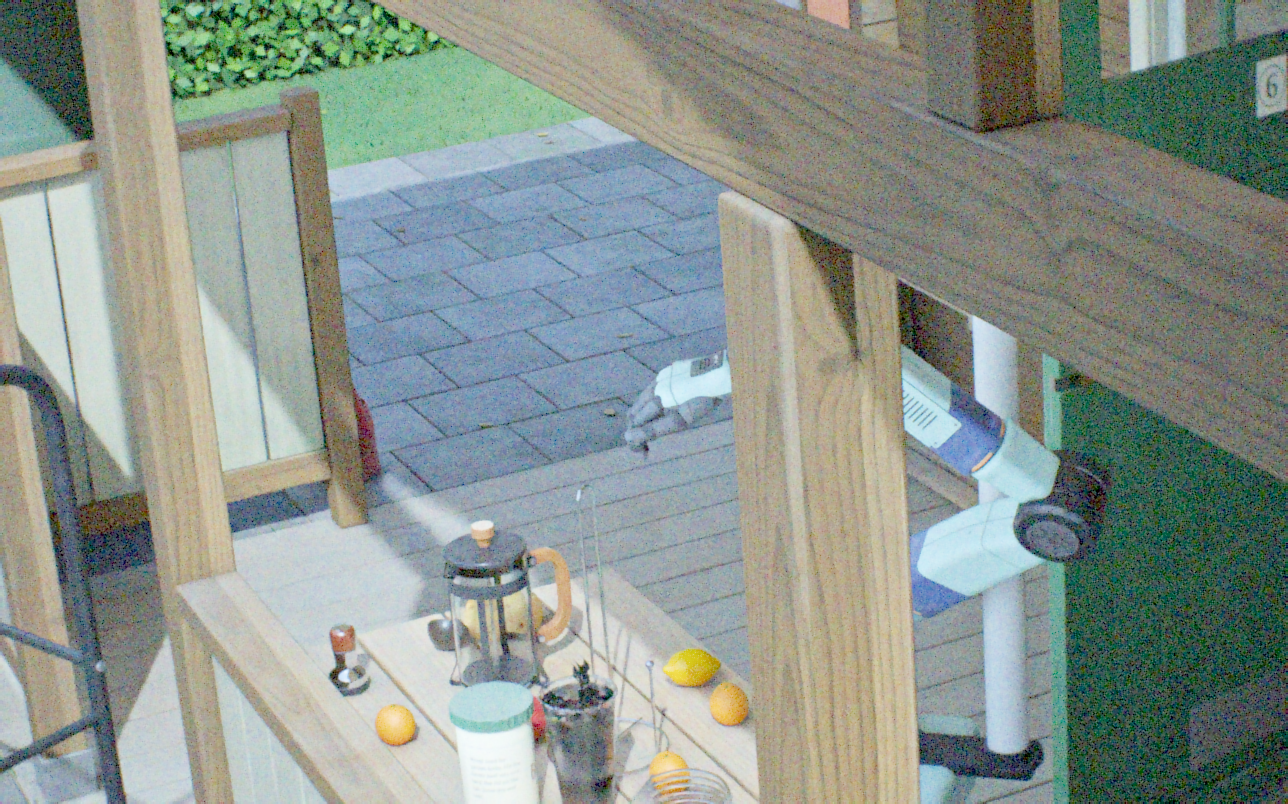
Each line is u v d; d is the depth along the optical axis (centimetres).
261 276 618.7
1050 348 157.6
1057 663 460.9
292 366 628.0
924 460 641.5
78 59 611.9
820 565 193.7
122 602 614.0
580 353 737.4
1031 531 324.5
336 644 369.1
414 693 370.1
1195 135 445.8
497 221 850.4
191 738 393.0
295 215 618.0
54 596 518.6
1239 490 472.9
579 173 889.7
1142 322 148.2
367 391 723.7
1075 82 427.9
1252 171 455.5
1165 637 471.3
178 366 372.0
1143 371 149.2
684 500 642.8
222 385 622.2
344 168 915.8
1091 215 150.6
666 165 890.1
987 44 159.4
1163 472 460.8
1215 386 143.2
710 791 339.8
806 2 949.8
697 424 685.0
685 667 363.1
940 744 359.0
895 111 168.2
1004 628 346.6
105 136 361.0
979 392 337.3
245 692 355.2
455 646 369.2
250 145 608.9
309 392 631.5
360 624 594.8
